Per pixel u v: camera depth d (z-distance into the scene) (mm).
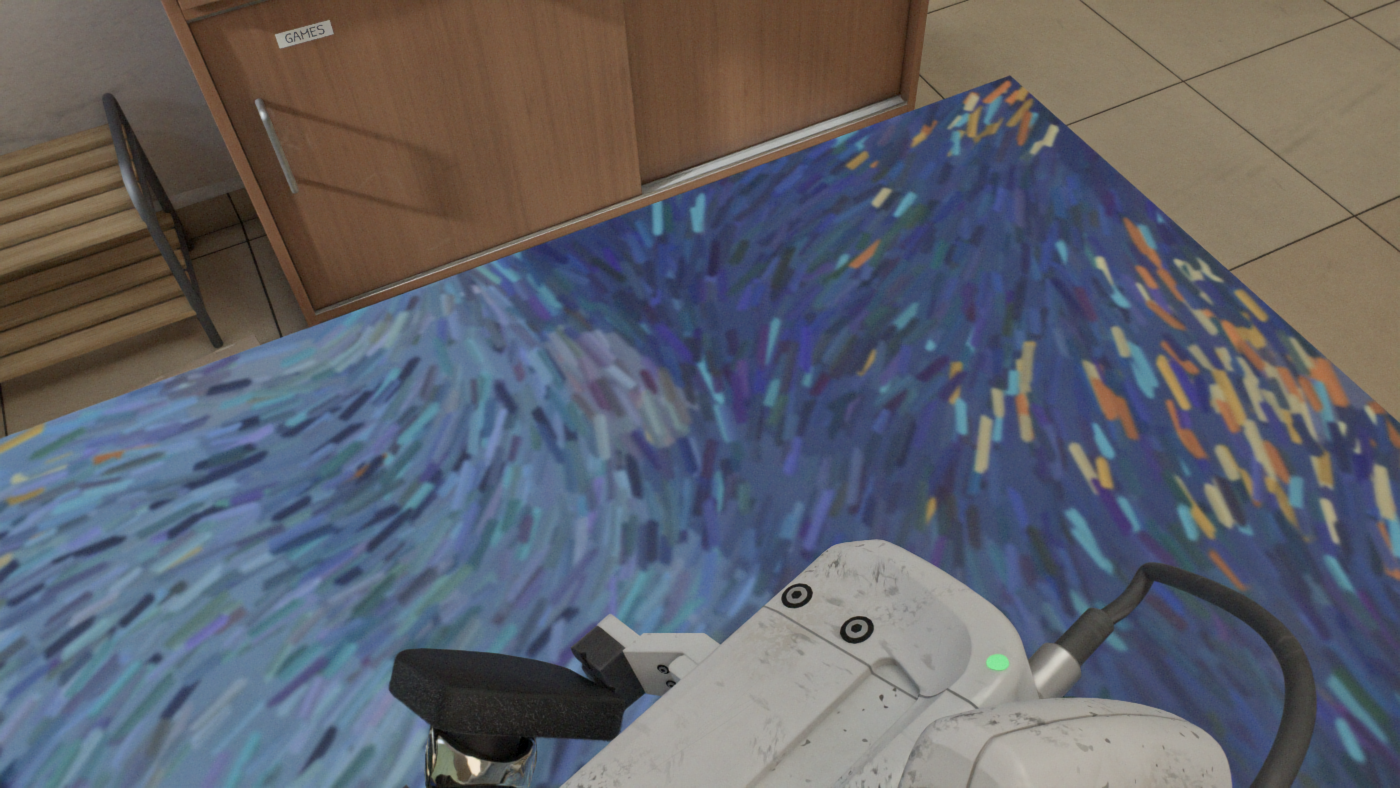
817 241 862
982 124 941
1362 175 2169
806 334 805
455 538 710
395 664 305
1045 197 883
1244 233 2084
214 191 2123
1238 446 733
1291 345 783
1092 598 669
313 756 627
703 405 769
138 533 721
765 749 256
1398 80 2342
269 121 1599
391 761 623
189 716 644
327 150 1718
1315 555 682
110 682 658
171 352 1996
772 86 2065
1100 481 720
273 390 790
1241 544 688
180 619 682
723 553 697
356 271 1903
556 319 822
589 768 270
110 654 669
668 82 1951
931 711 238
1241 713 623
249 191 1700
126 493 741
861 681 265
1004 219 870
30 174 1848
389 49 1647
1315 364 772
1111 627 272
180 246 2036
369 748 628
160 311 1924
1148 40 2456
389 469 745
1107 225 862
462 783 299
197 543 715
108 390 1947
